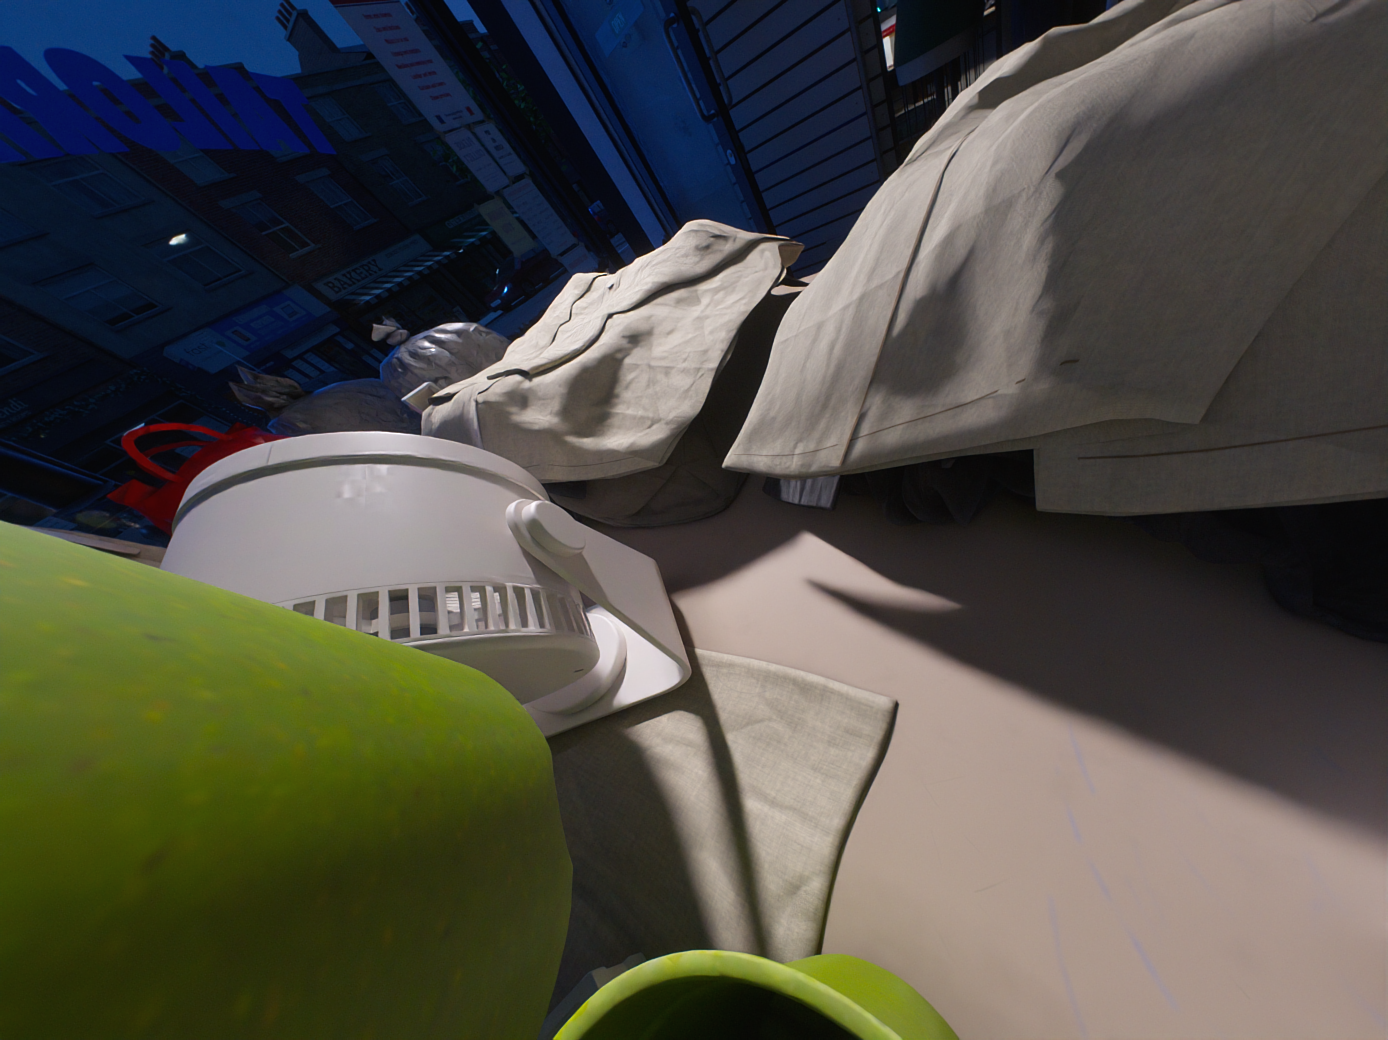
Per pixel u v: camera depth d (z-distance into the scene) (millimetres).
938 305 172
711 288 463
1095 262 132
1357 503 156
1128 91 120
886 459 207
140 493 718
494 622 157
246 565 147
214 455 762
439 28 1451
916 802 181
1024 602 217
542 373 419
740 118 1984
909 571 257
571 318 594
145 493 723
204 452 764
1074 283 135
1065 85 134
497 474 226
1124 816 153
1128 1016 126
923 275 173
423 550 164
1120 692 177
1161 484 144
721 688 257
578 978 190
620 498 419
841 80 1777
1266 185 110
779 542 321
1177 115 114
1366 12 98
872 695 217
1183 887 137
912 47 1403
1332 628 162
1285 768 145
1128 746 165
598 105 2167
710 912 186
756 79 1849
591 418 385
